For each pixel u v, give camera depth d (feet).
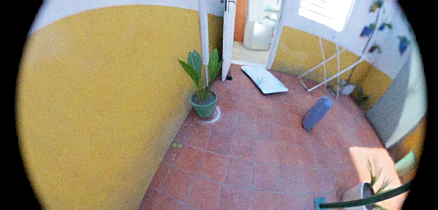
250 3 9.382
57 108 0.304
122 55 0.908
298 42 4.509
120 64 0.918
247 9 10.932
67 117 0.405
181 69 2.344
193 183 1.804
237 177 1.925
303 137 2.592
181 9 1.628
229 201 1.569
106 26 0.585
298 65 5.430
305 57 4.925
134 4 0.758
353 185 1.230
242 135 2.713
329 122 2.978
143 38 1.121
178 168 2.011
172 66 1.983
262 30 8.799
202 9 2.218
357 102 3.970
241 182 1.845
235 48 10.371
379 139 1.921
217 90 4.227
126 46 0.919
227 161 2.193
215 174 1.971
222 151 2.375
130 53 1.009
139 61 1.189
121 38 0.815
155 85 1.638
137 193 1.300
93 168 0.635
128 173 1.169
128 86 1.112
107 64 0.756
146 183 1.570
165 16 1.337
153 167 1.807
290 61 5.449
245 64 6.628
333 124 2.893
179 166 2.047
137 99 1.308
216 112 3.321
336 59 4.127
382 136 1.771
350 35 2.819
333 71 4.686
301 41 4.405
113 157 0.939
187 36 2.184
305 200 1.392
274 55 5.505
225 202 1.555
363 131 2.454
